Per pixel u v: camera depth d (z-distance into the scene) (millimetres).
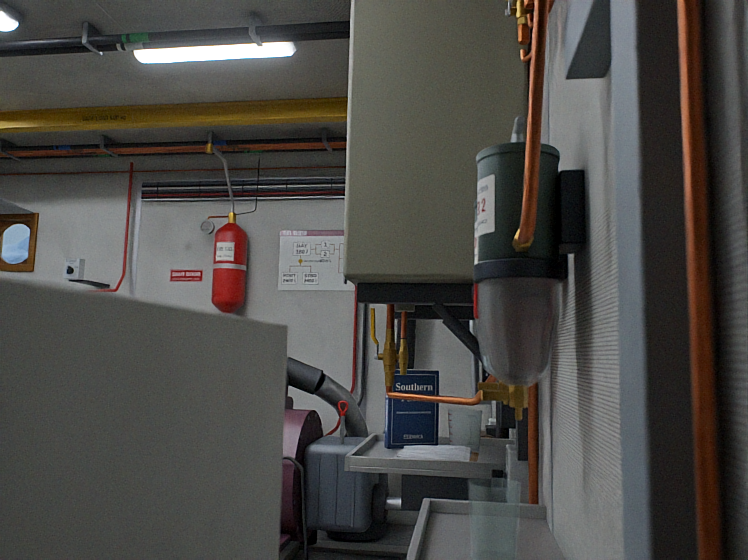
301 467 2249
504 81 1196
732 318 323
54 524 243
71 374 253
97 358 270
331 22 2053
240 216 3516
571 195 727
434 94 1214
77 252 3641
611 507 587
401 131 1215
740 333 314
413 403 1700
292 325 3395
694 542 330
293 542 2716
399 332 3173
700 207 316
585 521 712
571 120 824
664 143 357
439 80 1216
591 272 687
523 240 664
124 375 292
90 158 3703
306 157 3500
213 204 3550
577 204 724
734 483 320
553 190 740
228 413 420
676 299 346
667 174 355
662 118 359
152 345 318
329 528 2349
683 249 348
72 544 254
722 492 331
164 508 331
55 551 243
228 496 421
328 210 3443
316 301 3391
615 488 572
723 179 336
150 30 2235
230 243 3307
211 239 3526
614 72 417
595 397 662
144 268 3566
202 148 3306
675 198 352
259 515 485
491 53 1207
